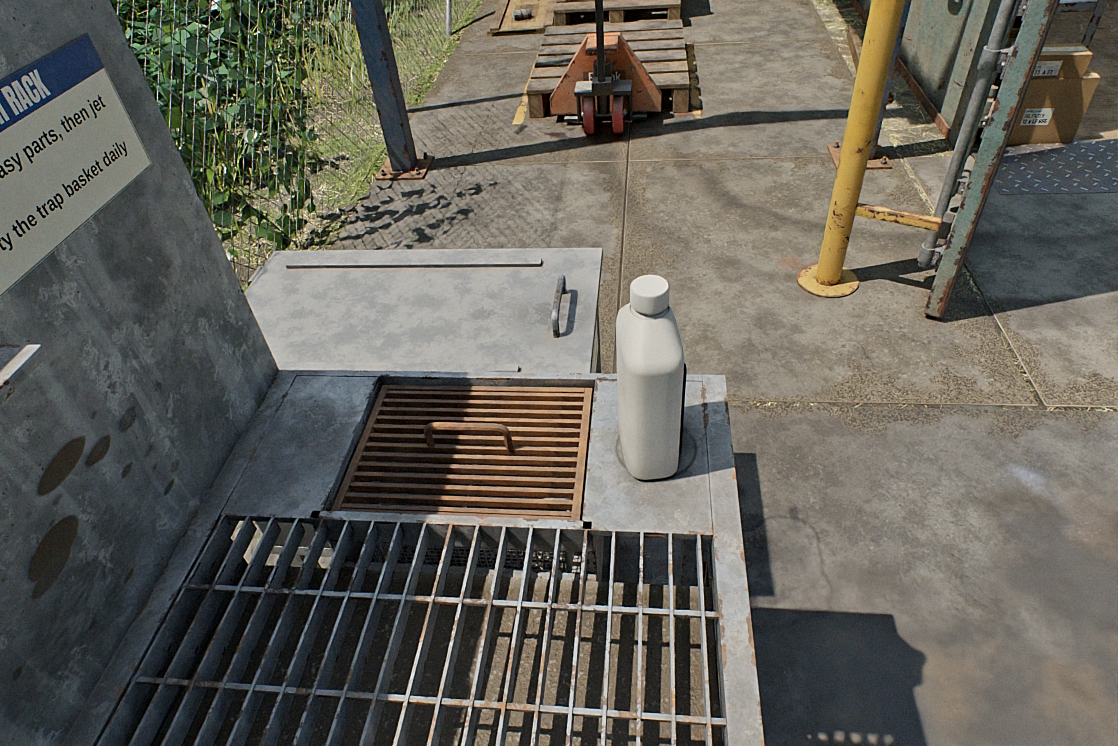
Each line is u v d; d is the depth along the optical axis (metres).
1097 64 3.528
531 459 0.857
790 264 2.464
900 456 1.803
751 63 3.907
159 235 0.752
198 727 0.725
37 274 0.602
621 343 0.715
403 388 0.969
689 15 4.625
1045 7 1.579
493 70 4.134
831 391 1.993
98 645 0.675
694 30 4.394
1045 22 1.595
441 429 0.857
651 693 0.720
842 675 1.405
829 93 3.525
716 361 2.121
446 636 0.786
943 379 1.994
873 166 2.913
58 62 0.620
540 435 0.897
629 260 2.557
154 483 0.749
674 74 3.482
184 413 0.796
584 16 4.781
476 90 3.918
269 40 2.592
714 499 0.777
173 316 0.776
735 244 2.583
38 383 0.605
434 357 1.138
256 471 0.861
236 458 0.878
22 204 0.586
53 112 0.616
